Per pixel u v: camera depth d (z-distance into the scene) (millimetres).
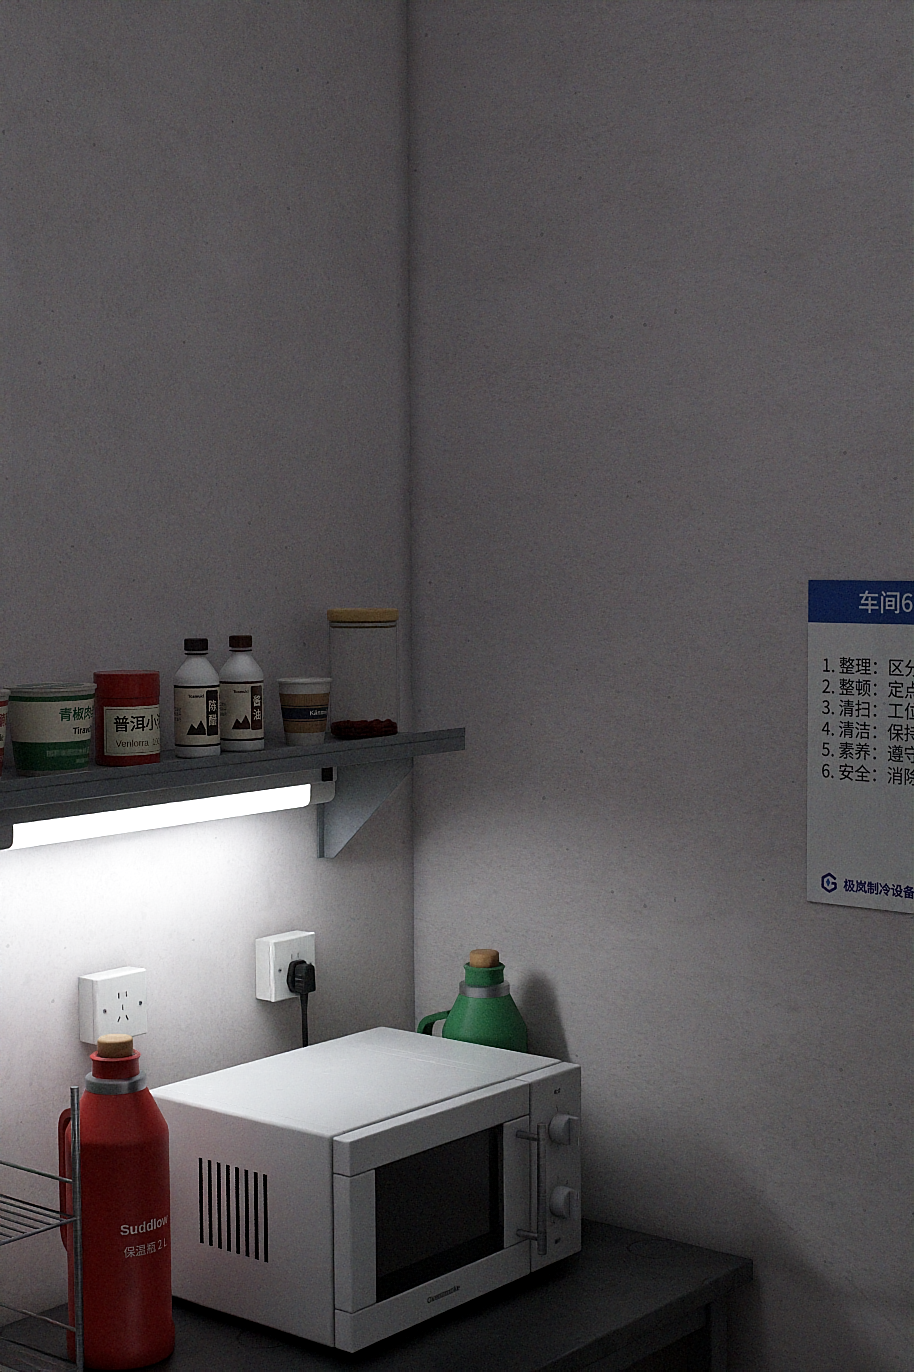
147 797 2605
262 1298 2580
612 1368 2658
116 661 2743
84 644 2700
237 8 2861
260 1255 2577
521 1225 2734
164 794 2627
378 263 3101
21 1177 2656
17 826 2456
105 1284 2471
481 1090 2695
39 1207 2420
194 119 2809
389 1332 2540
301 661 3010
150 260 2759
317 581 3029
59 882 2684
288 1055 2876
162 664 2805
